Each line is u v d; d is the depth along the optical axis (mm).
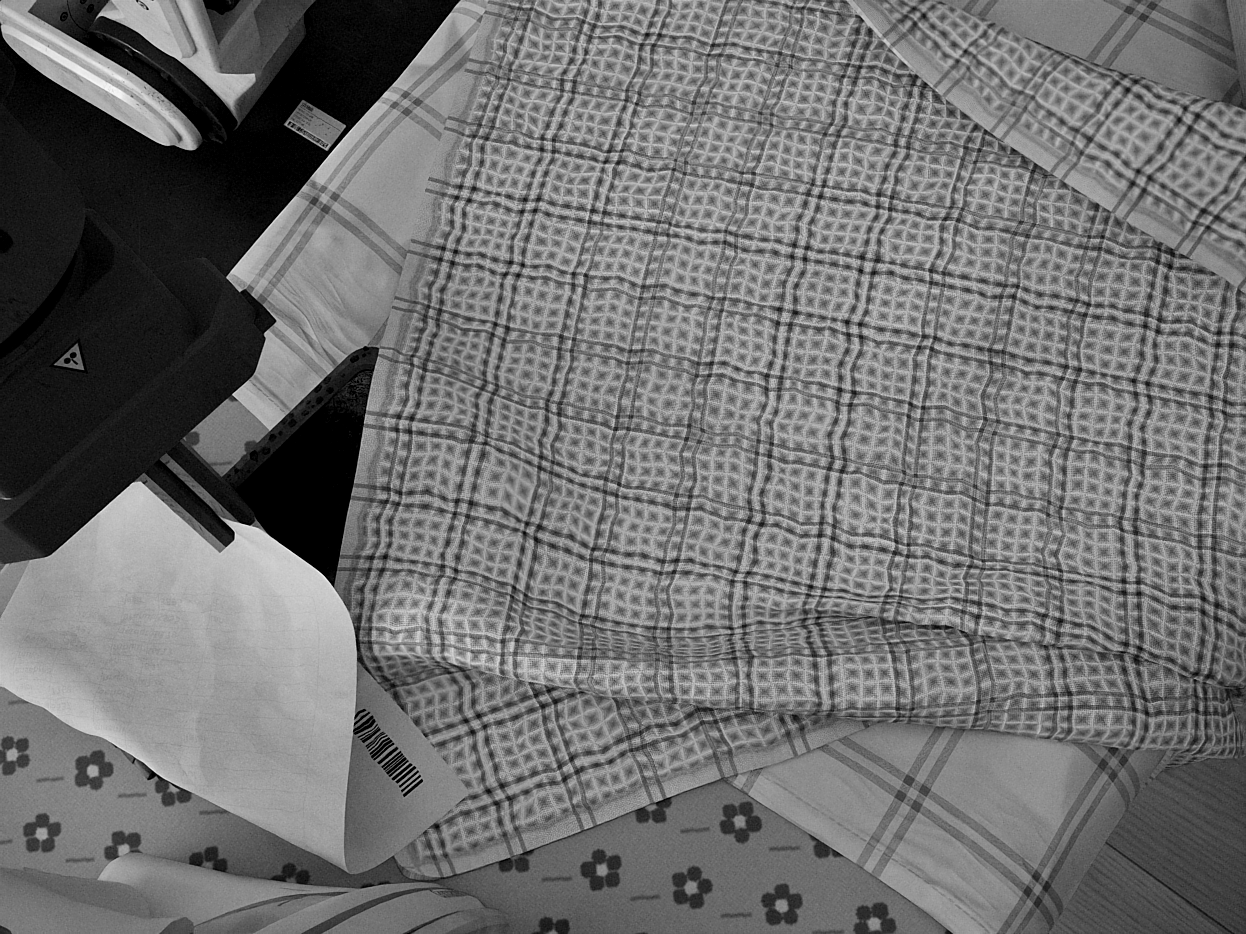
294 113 1525
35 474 532
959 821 603
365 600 618
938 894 597
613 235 677
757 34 695
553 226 680
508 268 677
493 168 689
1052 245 658
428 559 622
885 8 675
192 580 633
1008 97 662
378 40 1538
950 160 672
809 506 639
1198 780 1459
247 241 1495
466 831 619
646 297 668
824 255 666
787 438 647
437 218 684
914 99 681
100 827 634
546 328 668
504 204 685
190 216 1507
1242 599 612
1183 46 679
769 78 689
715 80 691
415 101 699
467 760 626
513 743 626
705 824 614
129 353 530
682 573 629
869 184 672
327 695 610
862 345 654
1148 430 633
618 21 703
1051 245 658
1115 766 605
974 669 593
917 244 664
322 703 609
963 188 668
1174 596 608
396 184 688
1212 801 1453
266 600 622
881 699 591
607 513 643
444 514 628
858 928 599
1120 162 646
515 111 695
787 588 621
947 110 678
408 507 631
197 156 1522
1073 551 624
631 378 659
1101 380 642
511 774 623
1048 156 659
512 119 694
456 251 680
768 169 678
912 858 602
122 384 534
